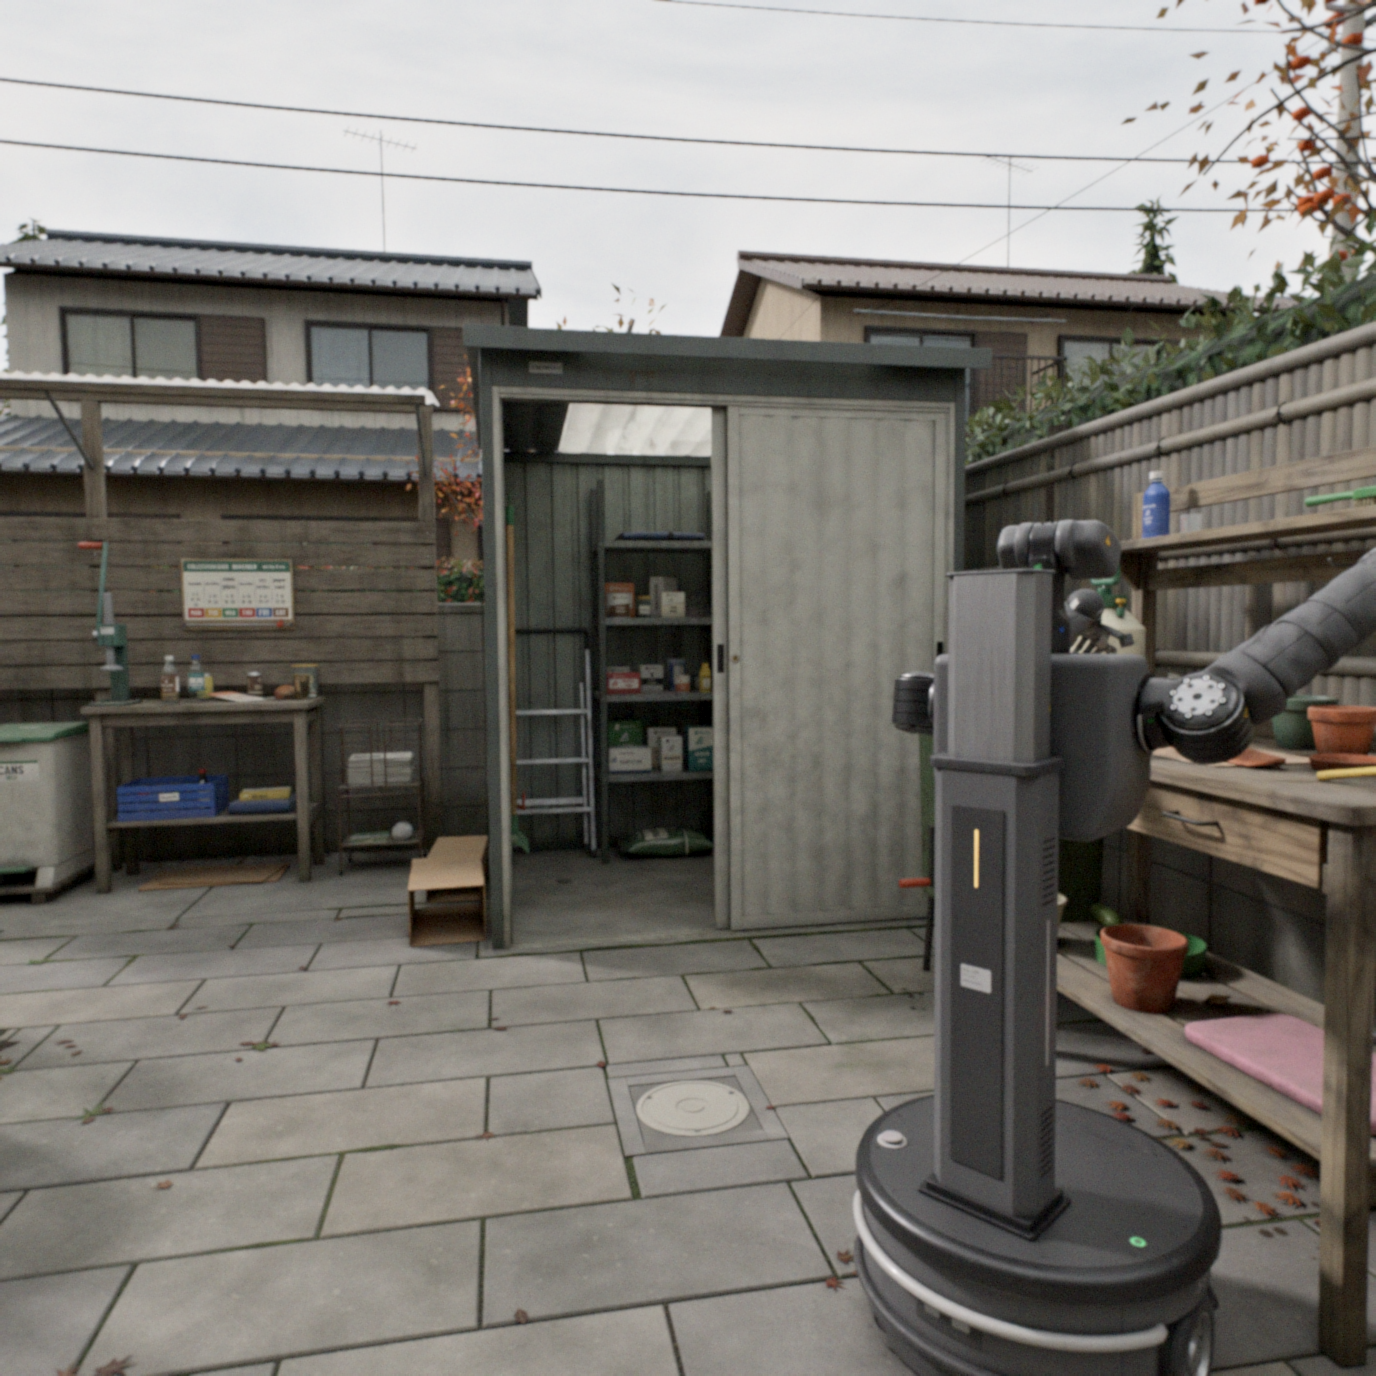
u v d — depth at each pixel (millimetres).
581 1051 2602
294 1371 1498
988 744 1397
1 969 3299
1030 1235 1367
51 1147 2157
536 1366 1500
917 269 17142
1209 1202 1460
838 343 3413
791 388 3499
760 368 3474
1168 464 2891
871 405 3563
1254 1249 1770
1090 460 3251
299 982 3135
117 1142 2172
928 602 3660
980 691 1401
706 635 5059
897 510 3616
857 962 3267
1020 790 1356
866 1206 1508
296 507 11981
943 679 1557
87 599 4508
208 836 4868
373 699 4976
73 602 4498
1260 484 2251
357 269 14455
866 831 3667
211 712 4269
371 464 11906
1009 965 1376
